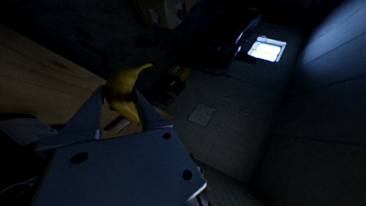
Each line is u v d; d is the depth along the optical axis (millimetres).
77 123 77
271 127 1941
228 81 2465
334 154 992
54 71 208
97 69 992
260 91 2313
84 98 289
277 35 3257
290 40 3122
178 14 867
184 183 57
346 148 946
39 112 226
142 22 1014
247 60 2756
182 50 2145
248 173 1621
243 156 1731
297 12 3085
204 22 2227
